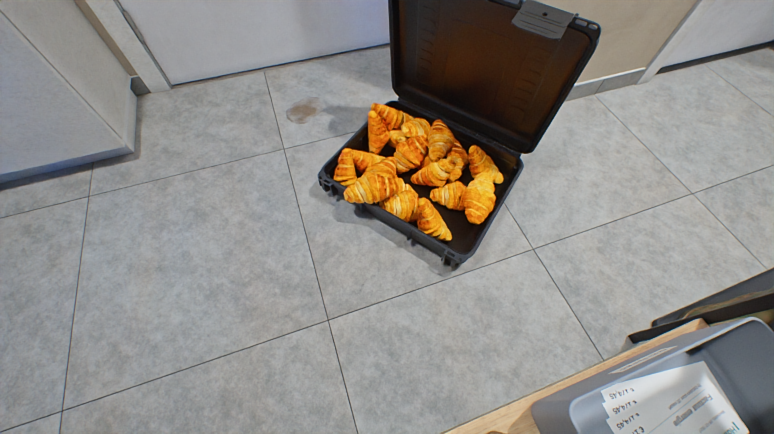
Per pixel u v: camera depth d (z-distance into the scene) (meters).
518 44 0.755
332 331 0.800
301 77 1.291
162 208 0.970
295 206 0.982
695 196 1.031
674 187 1.047
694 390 0.544
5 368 0.743
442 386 0.743
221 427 0.694
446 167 0.933
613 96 1.270
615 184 1.048
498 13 0.725
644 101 1.259
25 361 0.751
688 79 1.335
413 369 0.760
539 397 0.543
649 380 0.554
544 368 0.766
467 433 0.515
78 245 0.904
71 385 0.728
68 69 0.829
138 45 1.082
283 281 0.862
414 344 0.788
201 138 1.116
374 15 1.281
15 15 0.700
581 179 1.056
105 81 0.988
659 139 1.156
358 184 0.864
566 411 0.428
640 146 1.136
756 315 0.737
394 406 0.721
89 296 0.832
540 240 0.939
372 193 0.844
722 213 0.999
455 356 0.776
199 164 1.058
